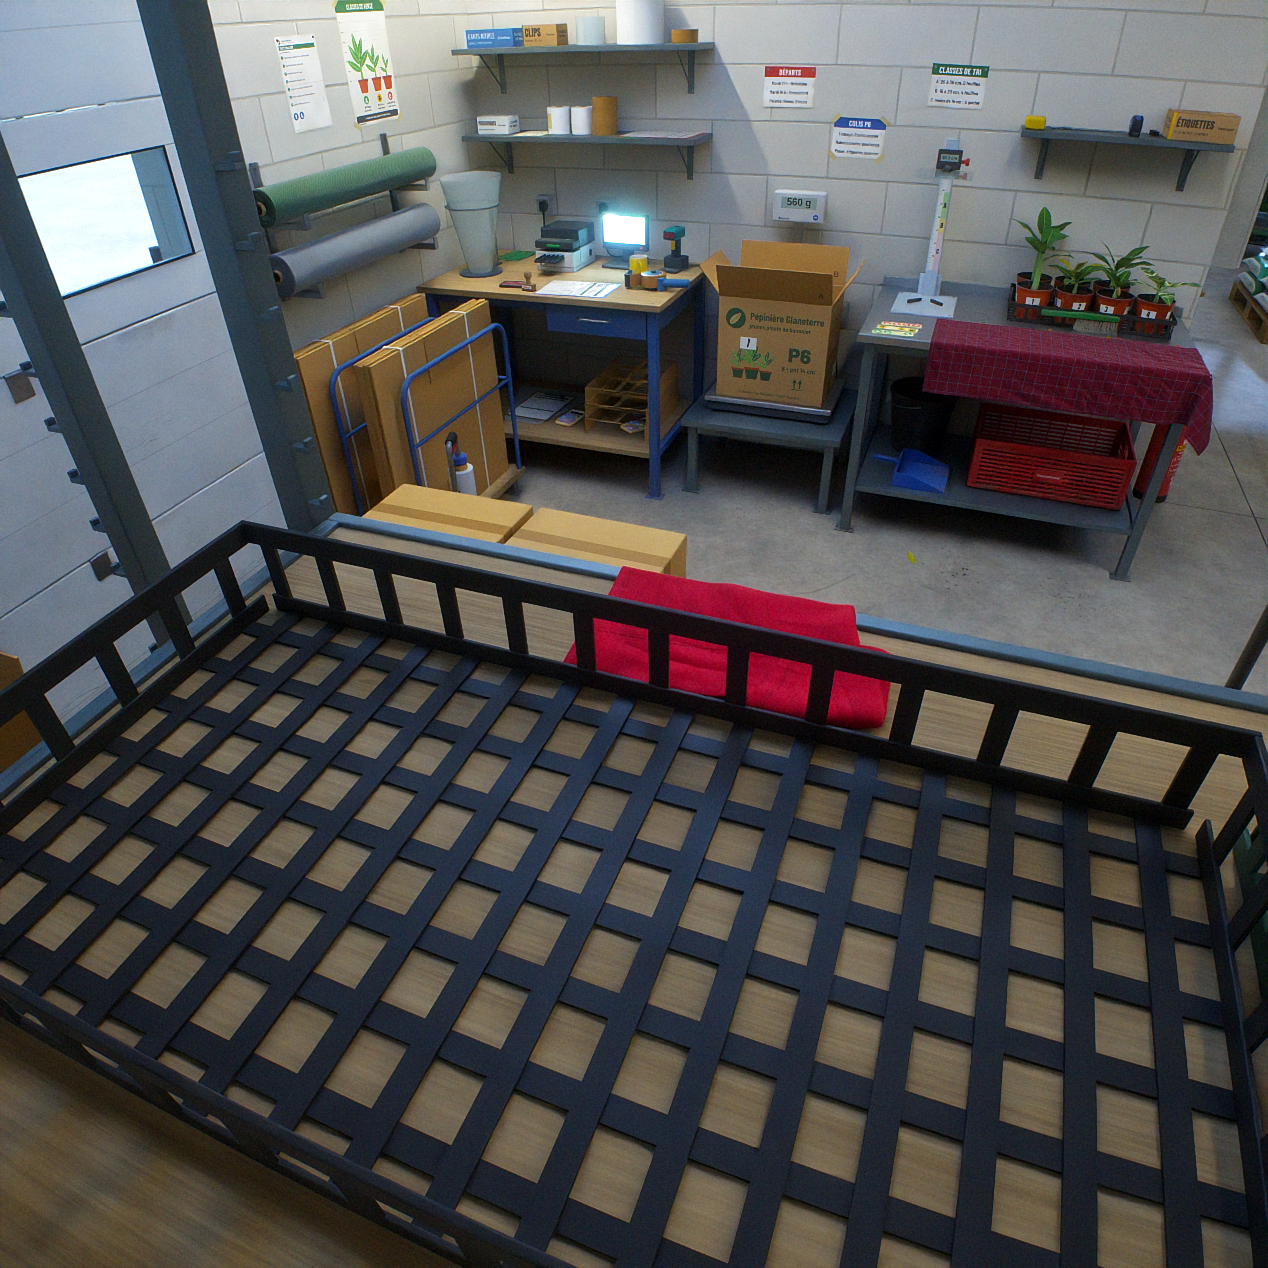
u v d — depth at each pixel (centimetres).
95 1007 34.2
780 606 55.8
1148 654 282.8
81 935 37.0
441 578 50.3
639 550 234.1
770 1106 30.8
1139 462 358.3
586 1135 30.1
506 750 46.5
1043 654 51.8
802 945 36.7
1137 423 341.7
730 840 41.5
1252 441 419.9
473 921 38.0
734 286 331.0
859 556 336.4
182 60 47.2
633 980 35.1
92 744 46.4
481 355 337.0
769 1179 28.7
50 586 221.6
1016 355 284.4
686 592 57.8
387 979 35.3
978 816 42.0
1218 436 426.1
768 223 358.2
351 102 299.3
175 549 259.4
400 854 40.9
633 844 41.2
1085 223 313.9
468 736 47.2
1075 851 39.8
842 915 37.4
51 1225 27.7
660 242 380.2
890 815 42.4
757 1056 32.6
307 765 45.6
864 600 311.9
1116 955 35.6
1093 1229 26.9
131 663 251.9
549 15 339.2
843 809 42.9
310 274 279.0
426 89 337.1
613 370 400.4
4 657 81.7
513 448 424.7
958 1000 34.3
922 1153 29.6
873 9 298.4
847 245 351.7
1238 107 274.3
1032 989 34.6
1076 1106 30.3
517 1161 29.8
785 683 50.0
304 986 35.3
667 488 386.1
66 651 43.9
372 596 59.3
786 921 37.7
